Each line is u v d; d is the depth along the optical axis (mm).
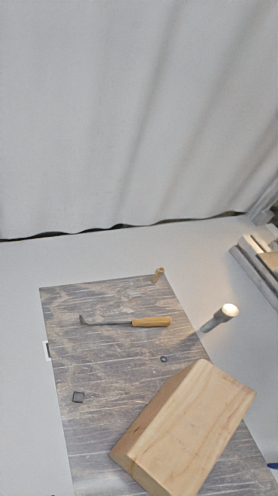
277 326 420
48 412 362
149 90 353
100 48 305
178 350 401
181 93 362
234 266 493
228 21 298
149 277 484
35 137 395
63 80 338
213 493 302
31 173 442
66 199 495
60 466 325
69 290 475
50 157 426
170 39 314
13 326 441
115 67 328
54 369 393
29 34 296
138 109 370
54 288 479
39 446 339
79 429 345
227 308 363
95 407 360
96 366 393
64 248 540
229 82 360
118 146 417
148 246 533
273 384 370
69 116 373
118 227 1500
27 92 342
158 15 290
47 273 504
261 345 403
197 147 438
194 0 290
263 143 439
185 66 338
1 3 269
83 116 367
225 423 256
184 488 229
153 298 457
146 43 311
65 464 326
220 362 391
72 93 348
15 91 337
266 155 471
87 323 423
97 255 525
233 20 298
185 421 260
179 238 542
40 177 456
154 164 452
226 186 504
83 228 563
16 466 327
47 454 333
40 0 276
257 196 545
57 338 422
